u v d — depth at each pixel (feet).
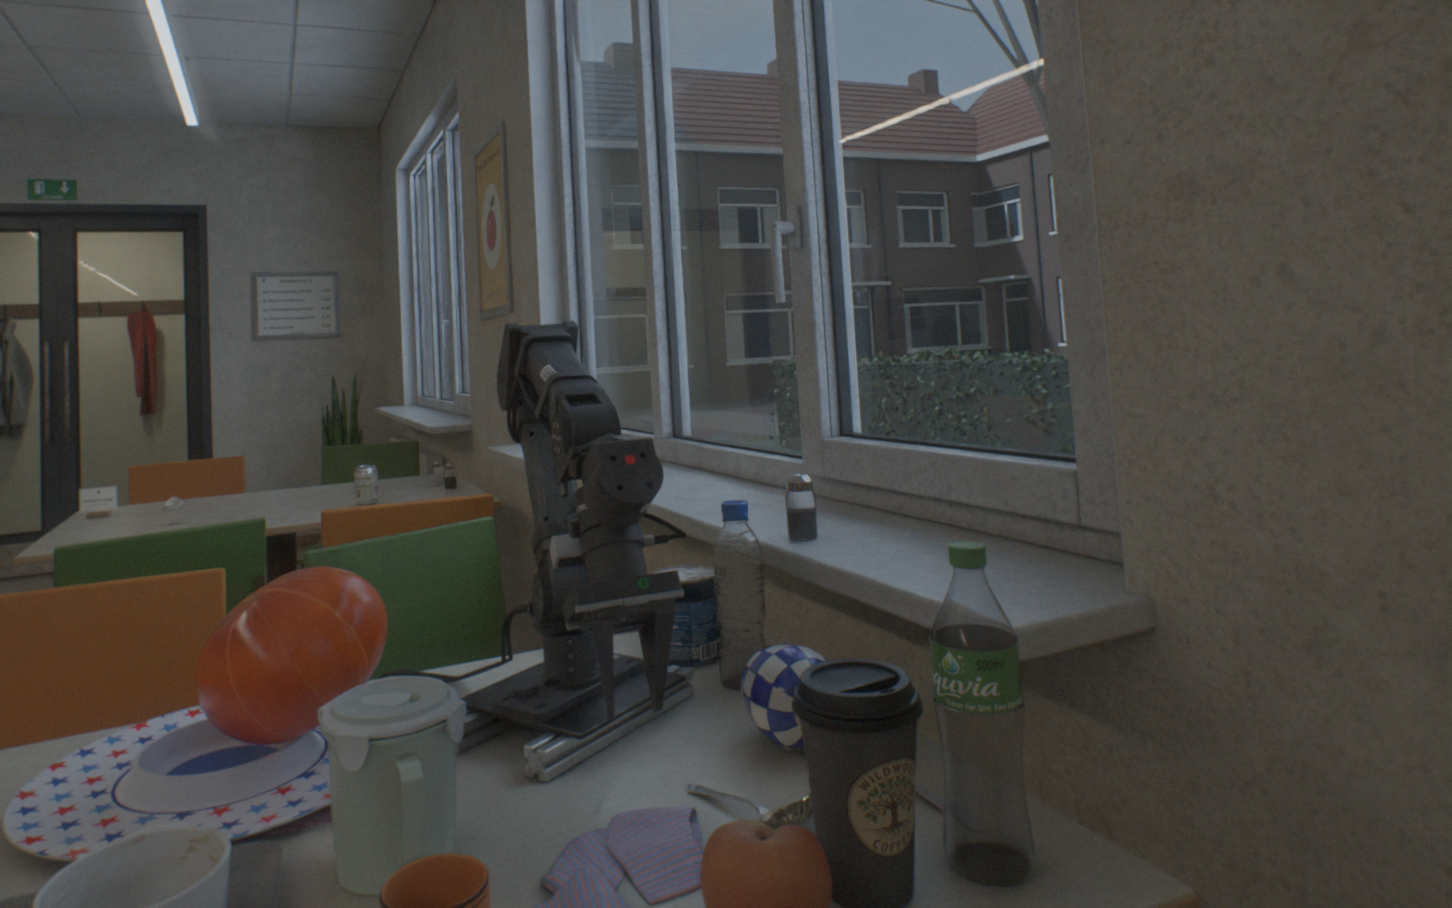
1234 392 2.523
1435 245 2.082
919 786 2.716
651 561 6.499
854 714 2.158
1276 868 2.461
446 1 13.072
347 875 2.384
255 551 6.682
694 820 2.600
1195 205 2.613
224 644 2.997
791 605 4.745
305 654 2.955
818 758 2.218
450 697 2.555
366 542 5.618
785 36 4.972
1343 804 2.302
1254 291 2.463
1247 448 2.493
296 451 19.858
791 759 2.992
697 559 5.790
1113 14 2.848
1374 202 2.192
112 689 4.756
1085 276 3.183
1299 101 2.343
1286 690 2.418
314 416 20.052
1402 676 2.172
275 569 9.116
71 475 18.523
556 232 9.098
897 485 4.184
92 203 18.737
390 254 19.690
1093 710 2.992
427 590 5.798
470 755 3.161
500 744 3.237
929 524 4.033
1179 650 2.700
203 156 19.597
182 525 8.363
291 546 9.205
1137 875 2.267
